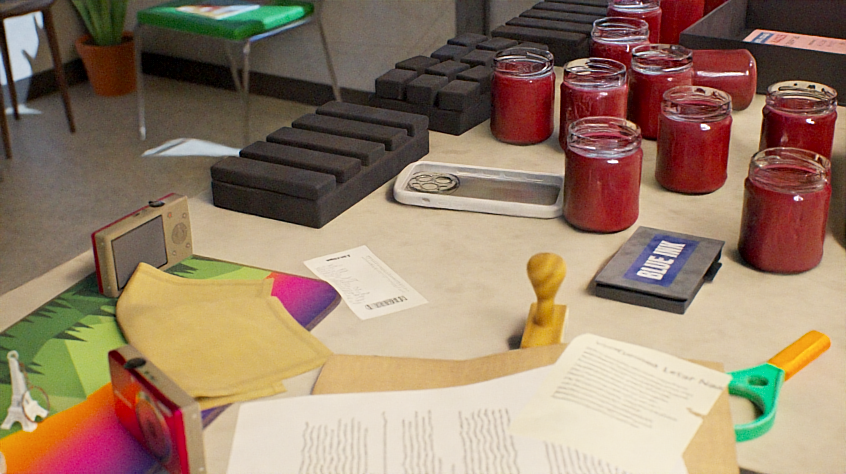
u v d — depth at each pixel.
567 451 0.718
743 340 0.867
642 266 0.942
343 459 0.733
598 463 0.709
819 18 1.552
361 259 1.000
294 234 1.049
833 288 0.937
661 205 1.090
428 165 1.155
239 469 0.732
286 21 3.952
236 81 4.516
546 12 1.577
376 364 0.836
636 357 0.805
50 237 3.480
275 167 1.081
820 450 0.743
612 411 0.752
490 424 0.757
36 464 0.739
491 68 1.319
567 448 0.721
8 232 3.518
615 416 0.748
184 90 4.715
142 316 0.872
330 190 1.059
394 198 1.117
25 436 0.767
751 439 0.753
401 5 4.125
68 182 3.864
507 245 1.020
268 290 0.942
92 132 4.293
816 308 0.908
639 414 0.752
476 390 0.795
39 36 4.607
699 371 0.796
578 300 0.928
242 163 1.092
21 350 0.867
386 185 1.146
